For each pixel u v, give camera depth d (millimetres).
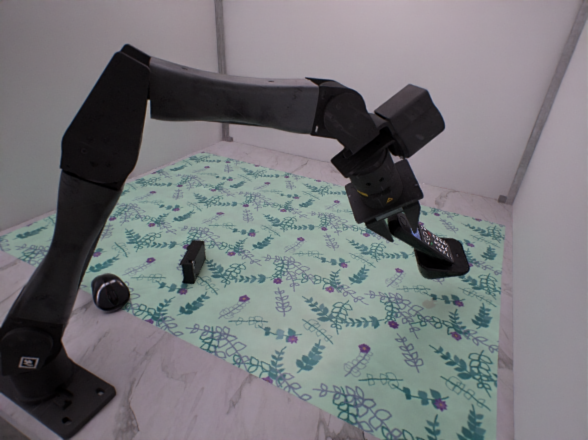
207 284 716
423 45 1032
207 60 1287
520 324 613
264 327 627
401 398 524
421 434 481
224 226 907
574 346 384
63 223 379
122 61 318
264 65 1279
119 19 961
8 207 845
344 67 1157
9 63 774
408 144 450
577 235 473
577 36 865
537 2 886
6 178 826
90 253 418
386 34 1063
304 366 562
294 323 638
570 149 634
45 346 441
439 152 1136
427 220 983
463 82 1026
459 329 645
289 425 483
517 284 720
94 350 572
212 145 1429
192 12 1171
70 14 854
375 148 451
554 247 554
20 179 852
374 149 451
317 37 1155
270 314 654
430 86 1068
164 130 1197
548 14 886
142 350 576
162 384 526
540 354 477
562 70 904
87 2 880
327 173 1238
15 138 820
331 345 600
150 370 545
